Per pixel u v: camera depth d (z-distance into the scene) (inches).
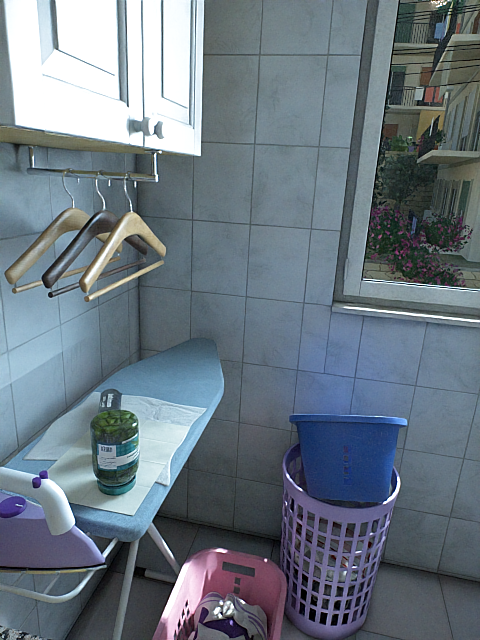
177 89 37.58
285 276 60.43
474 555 66.42
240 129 56.28
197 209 60.36
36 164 41.04
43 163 41.97
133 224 38.67
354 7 50.03
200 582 58.19
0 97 19.56
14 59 19.38
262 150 56.43
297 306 61.28
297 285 60.43
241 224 59.70
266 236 59.42
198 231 61.20
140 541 71.62
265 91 54.42
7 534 26.32
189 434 40.18
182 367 53.80
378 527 52.60
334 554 52.81
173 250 62.75
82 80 25.02
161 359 55.75
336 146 54.50
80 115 24.54
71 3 22.79
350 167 56.79
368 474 47.41
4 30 18.74
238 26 53.01
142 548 70.32
